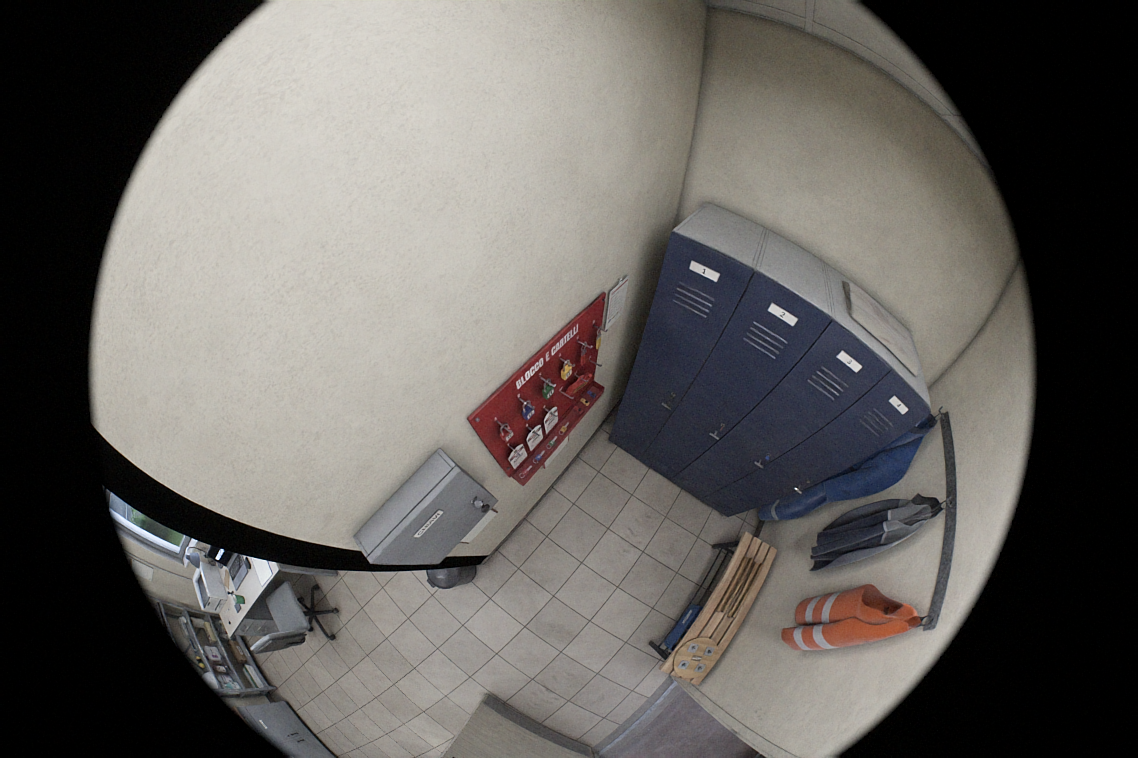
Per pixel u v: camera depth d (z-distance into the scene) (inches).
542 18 7.92
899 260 20.27
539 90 12.37
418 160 10.48
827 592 25.72
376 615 53.48
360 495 18.43
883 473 28.23
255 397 8.65
